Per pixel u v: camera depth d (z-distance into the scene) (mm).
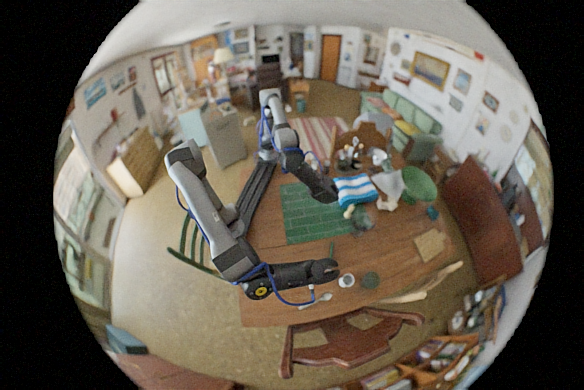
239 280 234
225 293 1089
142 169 1594
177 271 1126
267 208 760
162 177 1898
